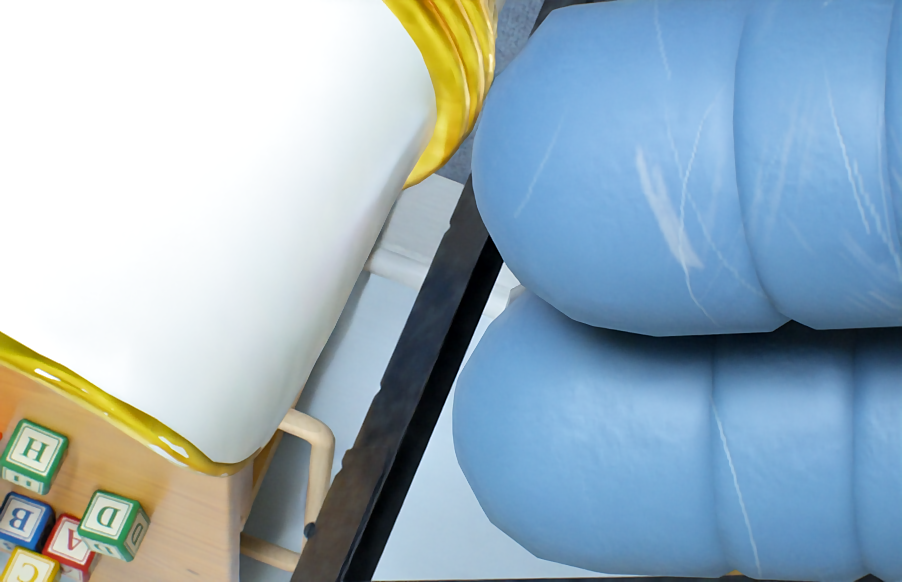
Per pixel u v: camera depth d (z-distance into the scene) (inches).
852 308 3.62
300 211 6.67
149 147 6.28
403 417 61.76
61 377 5.61
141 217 6.13
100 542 74.93
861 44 3.49
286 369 6.66
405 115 7.25
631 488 4.12
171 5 6.55
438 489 90.86
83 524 75.03
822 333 4.07
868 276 3.54
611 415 4.11
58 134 6.14
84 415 69.63
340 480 62.12
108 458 72.47
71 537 79.12
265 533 89.59
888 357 4.01
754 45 3.57
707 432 4.09
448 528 90.30
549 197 3.66
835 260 3.54
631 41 3.66
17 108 6.15
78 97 6.25
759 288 3.64
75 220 5.98
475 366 4.29
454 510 90.60
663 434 4.09
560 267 3.72
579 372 4.15
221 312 6.25
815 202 3.50
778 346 4.07
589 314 3.80
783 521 4.08
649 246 3.62
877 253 3.51
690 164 3.56
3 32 6.32
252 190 6.50
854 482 4.03
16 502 79.24
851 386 4.03
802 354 4.05
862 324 3.71
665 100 3.58
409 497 90.63
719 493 4.10
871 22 3.52
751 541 4.13
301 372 6.85
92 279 5.90
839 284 3.57
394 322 93.31
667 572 4.27
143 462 71.57
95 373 5.72
